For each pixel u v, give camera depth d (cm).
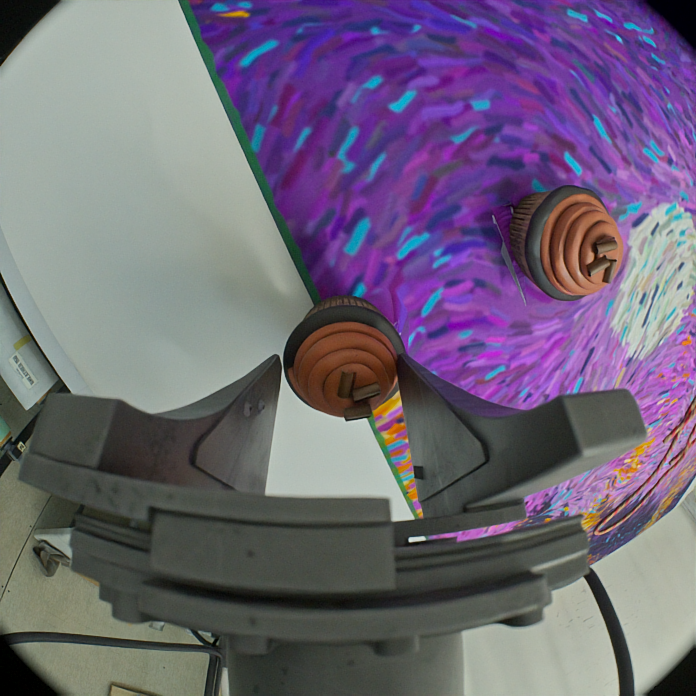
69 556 63.1
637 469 33.6
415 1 9.7
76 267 15.3
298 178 14.6
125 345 18.4
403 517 29.8
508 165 14.6
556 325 19.8
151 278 16.4
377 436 23.4
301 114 13.0
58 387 102.4
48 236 13.9
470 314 18.9
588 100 12.2
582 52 10.4
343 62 11.7
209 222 15.3
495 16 9.9
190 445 6.2
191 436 6.3
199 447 6.4
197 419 6.6
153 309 17.4
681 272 18.2
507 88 12.4
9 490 60.5
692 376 25.3
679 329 21.3
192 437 6.3
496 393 22.4
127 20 8.2
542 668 43.2
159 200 14.3
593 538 45.7
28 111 9.2
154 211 14.6
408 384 13.4
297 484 25.9
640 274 17.9
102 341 18.0
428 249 16.9
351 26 10.6
